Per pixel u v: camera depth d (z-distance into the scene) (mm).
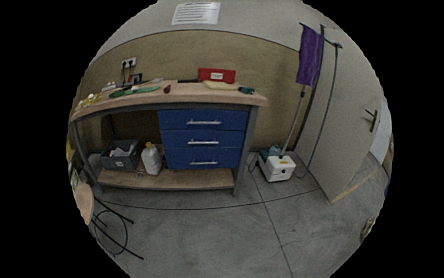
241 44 986
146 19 566
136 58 828
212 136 754
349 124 924
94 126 1040
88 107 406
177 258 615
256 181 1332
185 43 890
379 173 1607
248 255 704
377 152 2181
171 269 527
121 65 806
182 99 560
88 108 405
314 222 924
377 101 481
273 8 717
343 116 996
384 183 1247
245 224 922
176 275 495
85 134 1024
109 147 981
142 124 1245
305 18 758
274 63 1140
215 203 1061
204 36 885
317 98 1373
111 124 1067
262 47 1025
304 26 503
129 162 920
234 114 700
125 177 898
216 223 906
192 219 904
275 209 1057
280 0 597
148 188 904
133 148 984
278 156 1322
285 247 749
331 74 1051
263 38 965
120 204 827
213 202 1067
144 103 524
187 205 1002
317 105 1389
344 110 971
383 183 1261
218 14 754
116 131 1193
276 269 594
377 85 386
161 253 612
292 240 796
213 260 653
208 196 1113
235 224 916
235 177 1028
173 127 672
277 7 699
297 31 907
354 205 1020
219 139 775
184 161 819
